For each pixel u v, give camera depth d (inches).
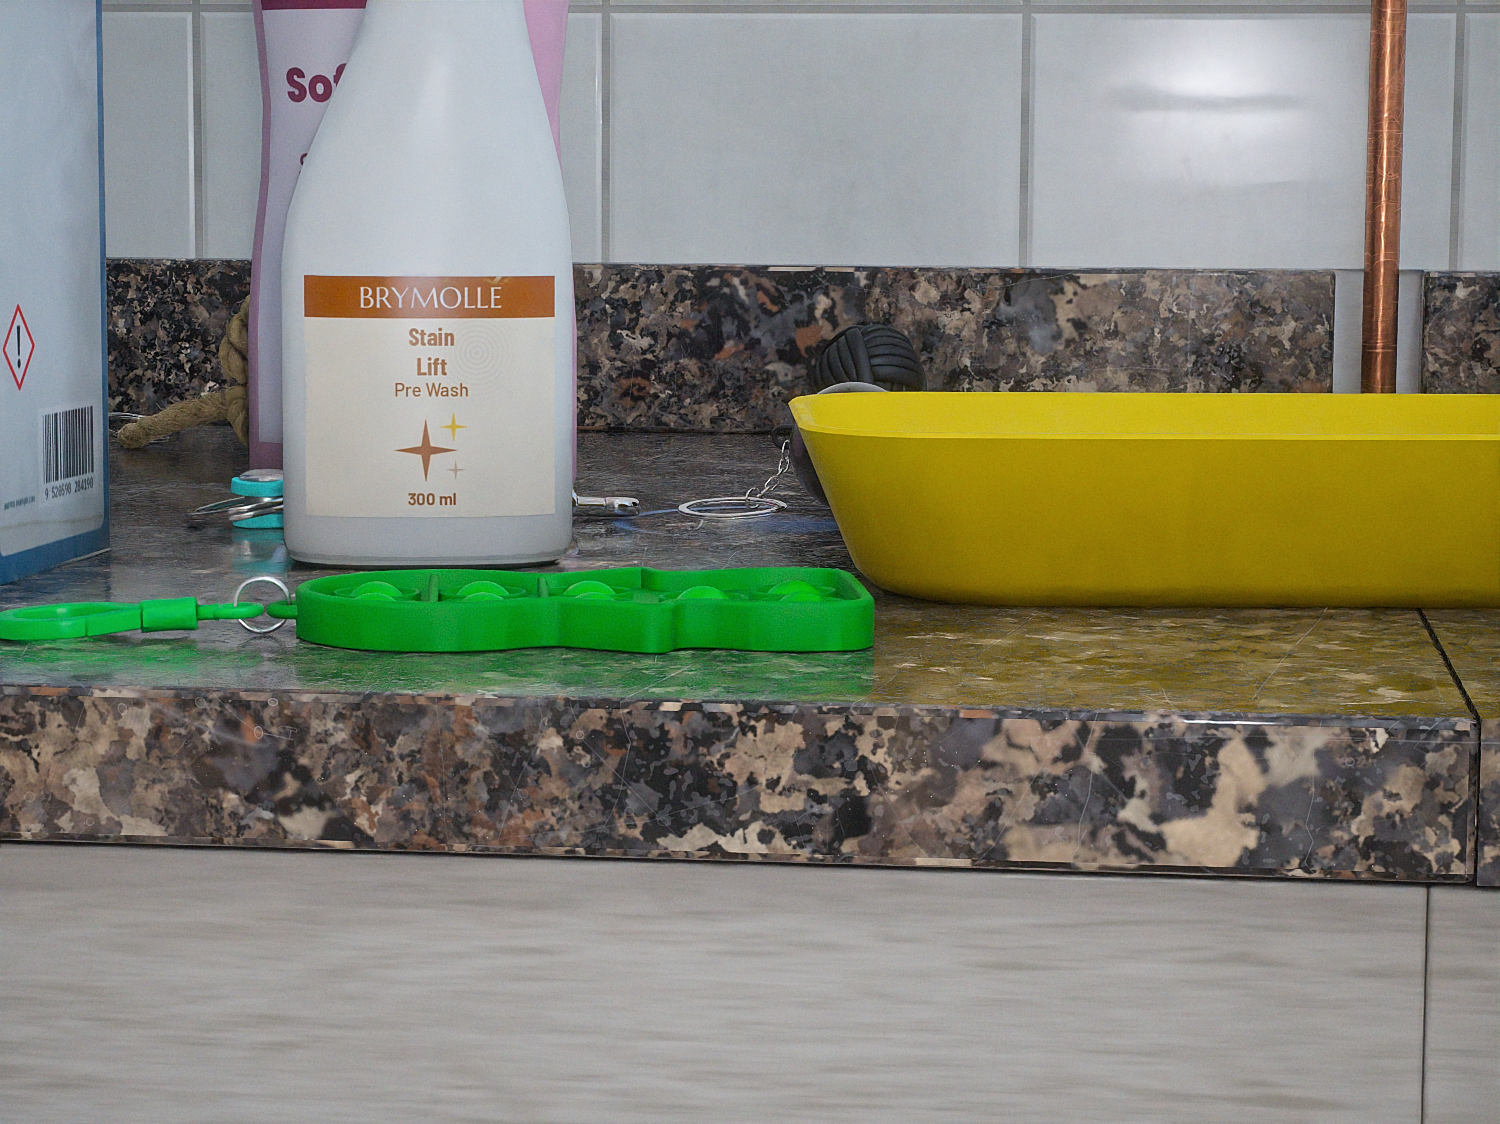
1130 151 49.62
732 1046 26.78
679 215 50.48
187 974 27.23
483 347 33.25
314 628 28.47
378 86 32.94
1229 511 30.50
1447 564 30.79
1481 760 25.08
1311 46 49.17
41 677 26.64
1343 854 25.27
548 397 33.60
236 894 27.11
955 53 49.76
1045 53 49.61
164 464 44.65
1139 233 49.74
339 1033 27.14
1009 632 29.45
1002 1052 26.54
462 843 26.03
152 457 45.64
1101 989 26.39
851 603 28.22
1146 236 49.73
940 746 25.53
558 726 25.85
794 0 49.95
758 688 26.29
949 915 26.47
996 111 49.78
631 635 28.07
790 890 26.59
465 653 28.03
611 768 25.84
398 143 32.94
